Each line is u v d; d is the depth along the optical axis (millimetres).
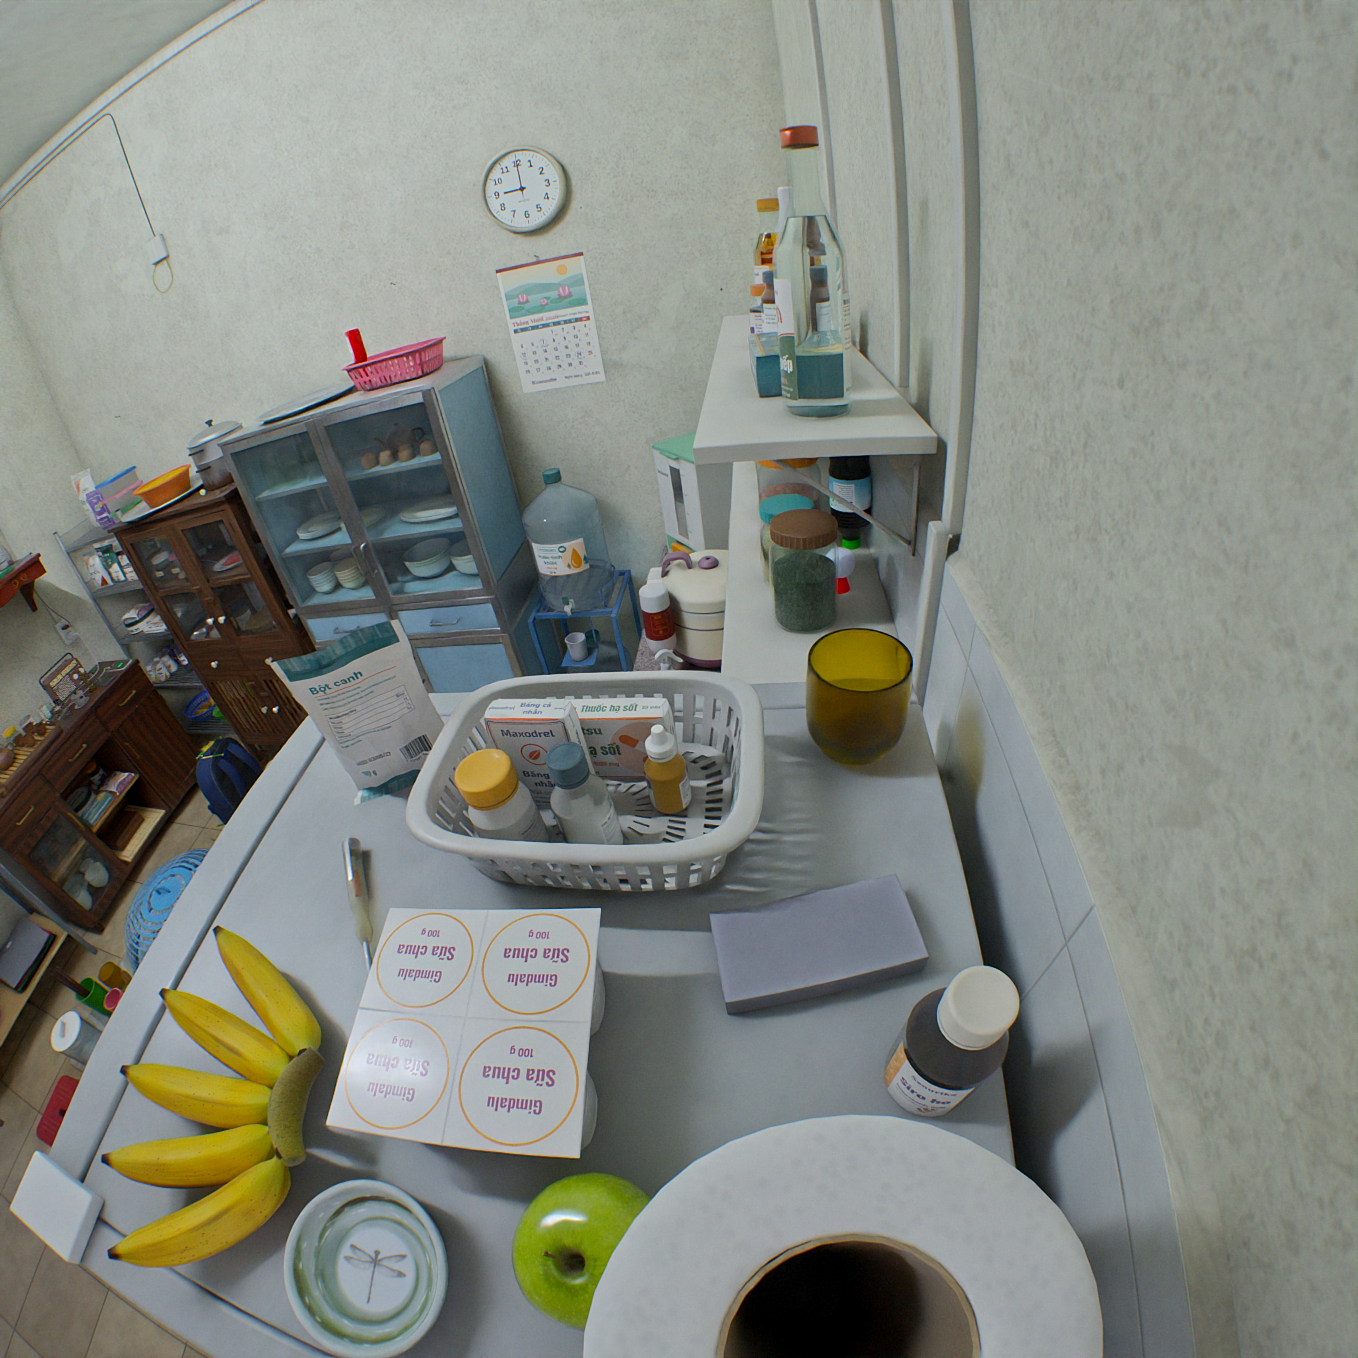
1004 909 377
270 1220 231
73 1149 245
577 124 1473
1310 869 126
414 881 426
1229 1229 115
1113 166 182
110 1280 180
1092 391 253
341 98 1404
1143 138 156
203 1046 298
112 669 2409
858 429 530
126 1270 188
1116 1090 203
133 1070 261
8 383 1868
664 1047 312
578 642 2227
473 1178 258
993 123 279
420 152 1537
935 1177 86
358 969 369
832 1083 281
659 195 1602
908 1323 95
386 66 1342
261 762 2914
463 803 440
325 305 1883
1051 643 336
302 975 366
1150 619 227
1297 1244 83
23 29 671
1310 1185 89
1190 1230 127
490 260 1770
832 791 443
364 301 1873
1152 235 173
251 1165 237
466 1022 276
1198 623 192
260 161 1526
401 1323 187
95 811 2200
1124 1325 135
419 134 1497
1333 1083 96
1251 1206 110
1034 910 326
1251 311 133
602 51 1319
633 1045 315
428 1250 218
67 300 1815
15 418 1944
